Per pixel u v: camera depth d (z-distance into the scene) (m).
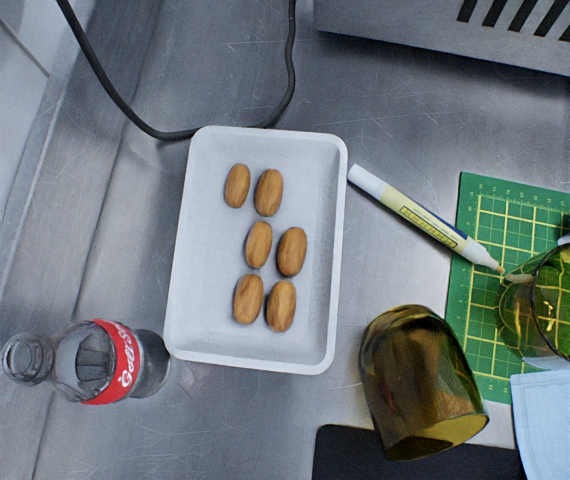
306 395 0.367
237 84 0.432
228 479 0.356
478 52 0.395
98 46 0.359
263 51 0.438
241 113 0.425
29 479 0.358
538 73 0.418
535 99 0.412
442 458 0.347
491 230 0.385
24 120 0.320
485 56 0.398
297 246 0.371
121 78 0.404
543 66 0.391
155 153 0.421
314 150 0.399
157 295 0.392
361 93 0.423
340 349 0.374
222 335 0.378
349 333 0.376
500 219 0.387
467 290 0.375
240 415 0.366
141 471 0.361
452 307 0.373
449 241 0.372
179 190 0.411
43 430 0.372
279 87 0.428
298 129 0.418
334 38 0.437
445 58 0.426
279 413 0.365
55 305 0.361
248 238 0.379
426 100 0.418
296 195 0.401
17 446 0.336
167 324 0.364
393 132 0.412
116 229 0.406
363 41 0.435
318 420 0.362
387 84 0.423
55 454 0.367
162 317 0.387
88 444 0.367
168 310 0.366
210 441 0.363
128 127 0.428
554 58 0.379
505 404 0.357
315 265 0.386
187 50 0.443
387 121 0.415
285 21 0.444
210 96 0.430
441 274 0.382
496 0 0.338
